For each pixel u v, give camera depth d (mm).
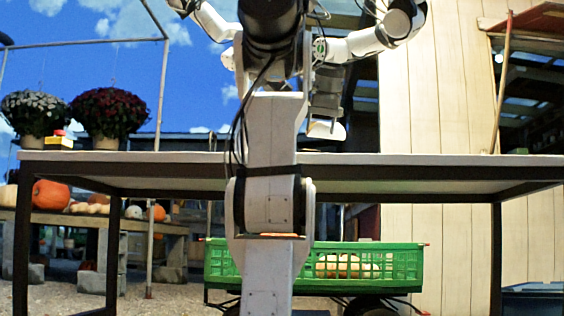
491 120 2824
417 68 2908
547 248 2653
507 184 1568
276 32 909
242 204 1012
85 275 3849
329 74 1379
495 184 1572
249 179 1027
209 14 1446
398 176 1229
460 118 2835
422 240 2708
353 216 4271
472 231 2702
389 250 2048
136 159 1298
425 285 2656
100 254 3864
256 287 977
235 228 1069
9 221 4068
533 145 5578
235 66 1064
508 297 1872
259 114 1056
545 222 2685
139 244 7503
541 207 2704
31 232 5783
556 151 5444
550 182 1299
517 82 5294
